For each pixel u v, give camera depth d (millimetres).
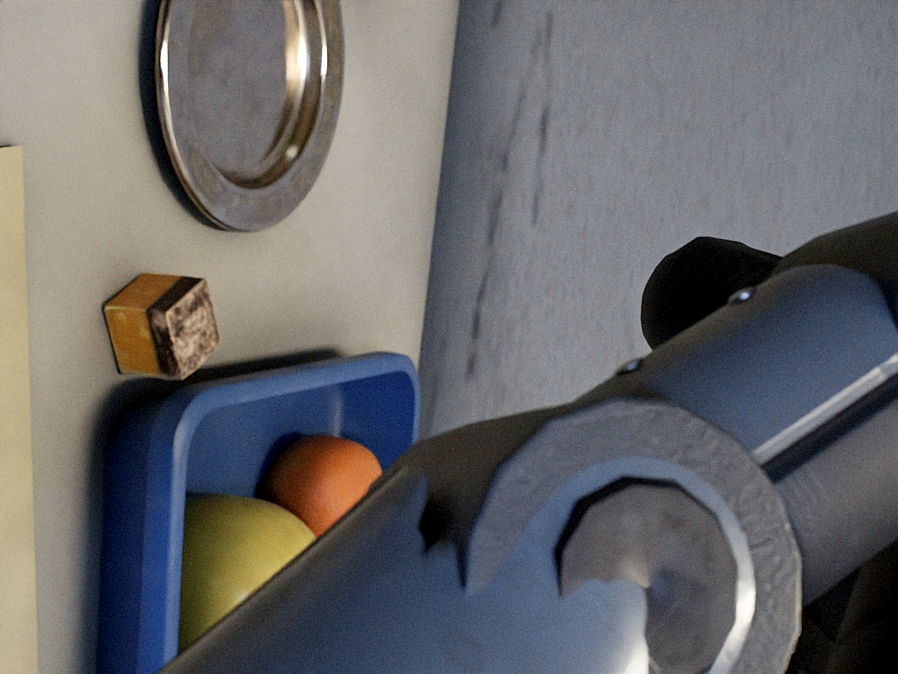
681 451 101
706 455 102
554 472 98
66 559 685
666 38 931
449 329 979
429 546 101
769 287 117
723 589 100
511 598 95
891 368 110
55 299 661
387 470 117
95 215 678
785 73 903
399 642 93
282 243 811
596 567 97
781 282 116
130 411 700
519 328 962
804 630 185
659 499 99
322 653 93
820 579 109
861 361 110
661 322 170
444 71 950
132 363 697
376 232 897
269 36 778
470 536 96
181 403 678
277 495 798
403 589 96
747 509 102
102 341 691
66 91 653
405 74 908
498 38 972
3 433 634
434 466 108
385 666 92
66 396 674
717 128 917
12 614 651
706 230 918
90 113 668
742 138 911
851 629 121
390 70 892
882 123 881
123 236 696
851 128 888
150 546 676
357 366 798
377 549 99
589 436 99
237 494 792
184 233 736
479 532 96
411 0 905
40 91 639
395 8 889
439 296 983
